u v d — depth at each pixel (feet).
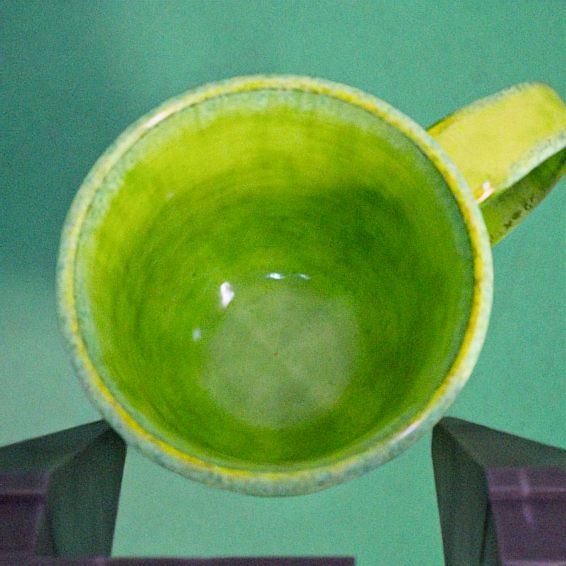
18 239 1.461
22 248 1.465
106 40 1.490
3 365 1.471
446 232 0.948
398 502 1.840
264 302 1.194
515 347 1.932
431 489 1.873
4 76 1.427
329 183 1.065
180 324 1.174
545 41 1.885
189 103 0.938
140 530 1.603
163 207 1.032
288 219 1.159
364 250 1.147
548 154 0.970
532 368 1.959
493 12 1.821
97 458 0.879
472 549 0.768
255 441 1.150
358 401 1.157
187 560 0.654
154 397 1.103
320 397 1.169
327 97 0.945
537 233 1.927
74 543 0.789
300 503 1.740
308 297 1.194
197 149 0.988
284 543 1.733
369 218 1.088
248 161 1.034
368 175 1.008
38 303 1.485
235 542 1.687
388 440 0.870
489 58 1.828
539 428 1.985
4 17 1.418
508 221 1.174
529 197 1.146
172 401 1.138
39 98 1.453
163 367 1.149
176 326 1.170
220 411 1.162
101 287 0.955
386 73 1.727
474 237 0.909
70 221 0.913
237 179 1.069
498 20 1.828
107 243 0.959
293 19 1.632
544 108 0.983
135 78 1.518
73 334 0.889
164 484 1.614
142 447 0.871
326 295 1.192
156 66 1.531
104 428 0.932
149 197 0.995
